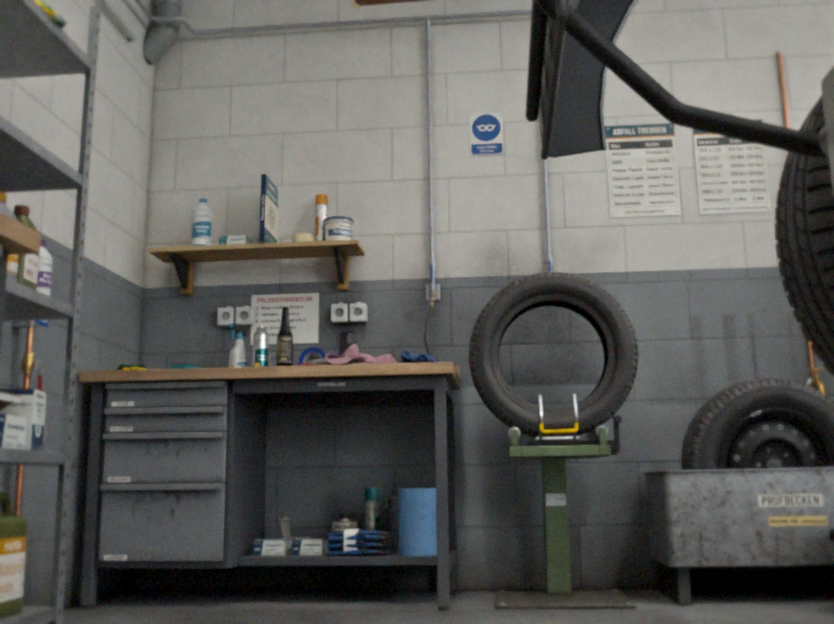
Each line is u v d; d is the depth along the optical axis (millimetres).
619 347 3228
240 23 4150
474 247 3830
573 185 3842
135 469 3203
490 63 3991
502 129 3919
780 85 3843
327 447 3720
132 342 3804
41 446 2335
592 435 3249
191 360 3850
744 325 3656
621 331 3230
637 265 3747
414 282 3824
